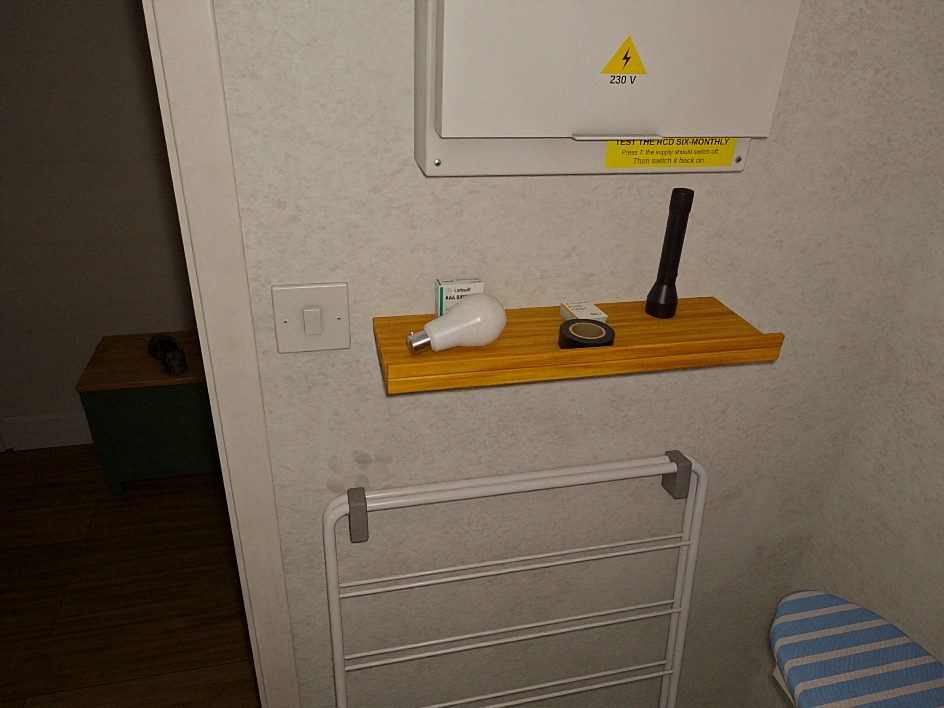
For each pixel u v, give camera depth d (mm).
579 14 591
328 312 779
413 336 714
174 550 2072
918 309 964
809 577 1227
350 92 681
